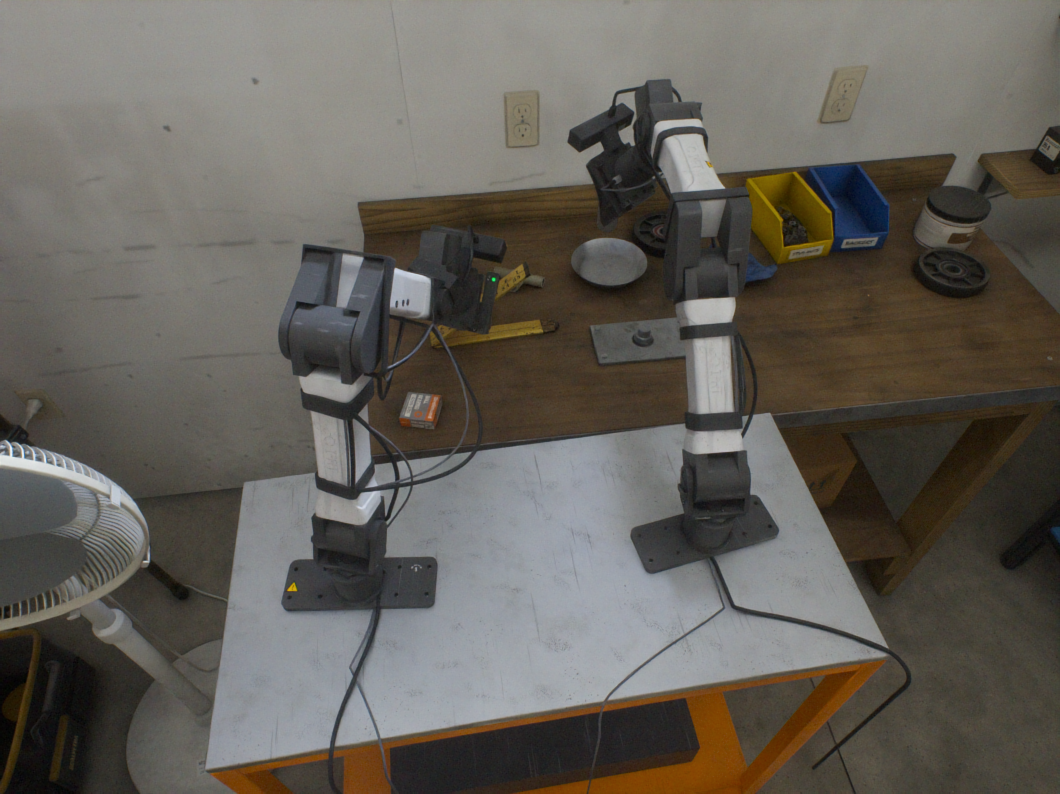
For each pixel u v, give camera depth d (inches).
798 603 36.24
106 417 73.67
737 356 34.46
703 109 55.58
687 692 34.29
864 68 54.51
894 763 64.83
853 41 53.00
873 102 56.95
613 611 36.07
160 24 46.66
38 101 49.43
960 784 63.71
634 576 37.32
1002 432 55.01
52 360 67.05
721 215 34.23
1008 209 67.03
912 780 63.93
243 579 37.54
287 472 84.37
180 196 55.92
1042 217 68.30
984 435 56.97
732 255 33.87
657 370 48.77
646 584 37.02
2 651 65.80
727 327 34.23
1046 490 83.76
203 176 54.88
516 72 51.64
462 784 52.69
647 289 54.39
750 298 53.53
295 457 82.39
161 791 63.19
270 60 49.06
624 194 44.73
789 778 64.08
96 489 34.20
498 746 54.35
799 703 68.28
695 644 34.90
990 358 49.06
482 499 40.60
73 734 63.29
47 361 67.07
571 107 54.14
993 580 76.40
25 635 64.74
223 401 73.92
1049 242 70.88
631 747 54.18
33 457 32.31
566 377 48.45
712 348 34.56
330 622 35.90
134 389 71.12
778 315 52.24
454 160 56.29
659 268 56.03
